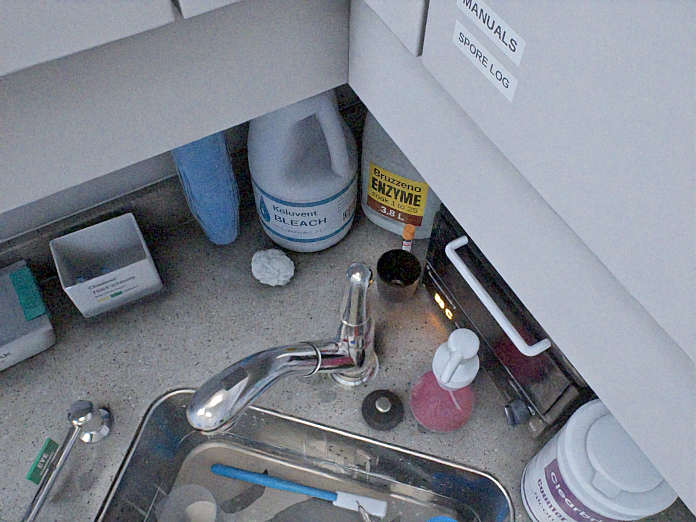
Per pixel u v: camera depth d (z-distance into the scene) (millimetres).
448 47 301
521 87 265
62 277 826
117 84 381
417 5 310
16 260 868
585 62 228
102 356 865
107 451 798
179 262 946
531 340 695
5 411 824
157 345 874
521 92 267
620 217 245
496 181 351
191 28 377
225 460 998
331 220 894
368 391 843
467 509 922
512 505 780
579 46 227
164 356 866
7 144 375
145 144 427
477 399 839
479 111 300
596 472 602
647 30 199
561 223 314
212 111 434
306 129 798
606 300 308
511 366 768
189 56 391
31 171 398
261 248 961
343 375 830
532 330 695
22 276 842
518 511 767
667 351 285
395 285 849
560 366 673
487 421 824
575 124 245
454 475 834
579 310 332
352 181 870
